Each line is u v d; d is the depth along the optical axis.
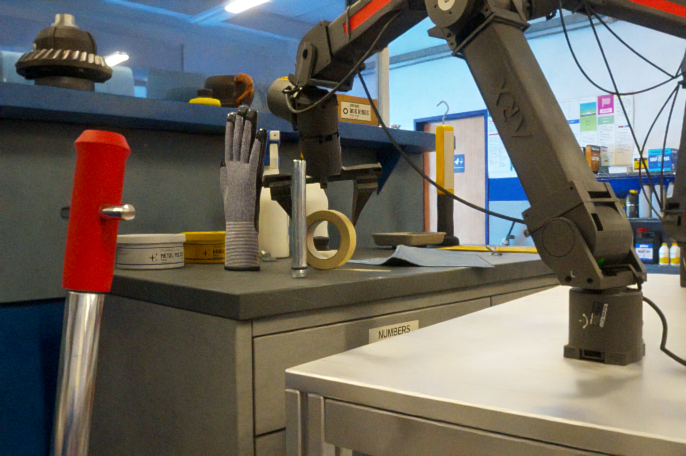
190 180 1.374
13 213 1.126
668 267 5.518
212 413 0.728
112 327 0.920
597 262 0.536
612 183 5.870
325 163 0.880
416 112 7.555
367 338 0.830
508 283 1.061
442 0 0.632
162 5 7.027
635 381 0.466
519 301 0.893
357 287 0.800
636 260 0.557
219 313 0.705
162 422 0.817
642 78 5.642
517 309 0.821
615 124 5.825
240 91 1.435
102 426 0.958
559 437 0.385
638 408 0.402
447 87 7.218
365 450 0.475
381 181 1.762
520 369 0.509
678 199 1.015
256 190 0.920
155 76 1.460
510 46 0.600
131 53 7.739
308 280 0.800
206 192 1.402
